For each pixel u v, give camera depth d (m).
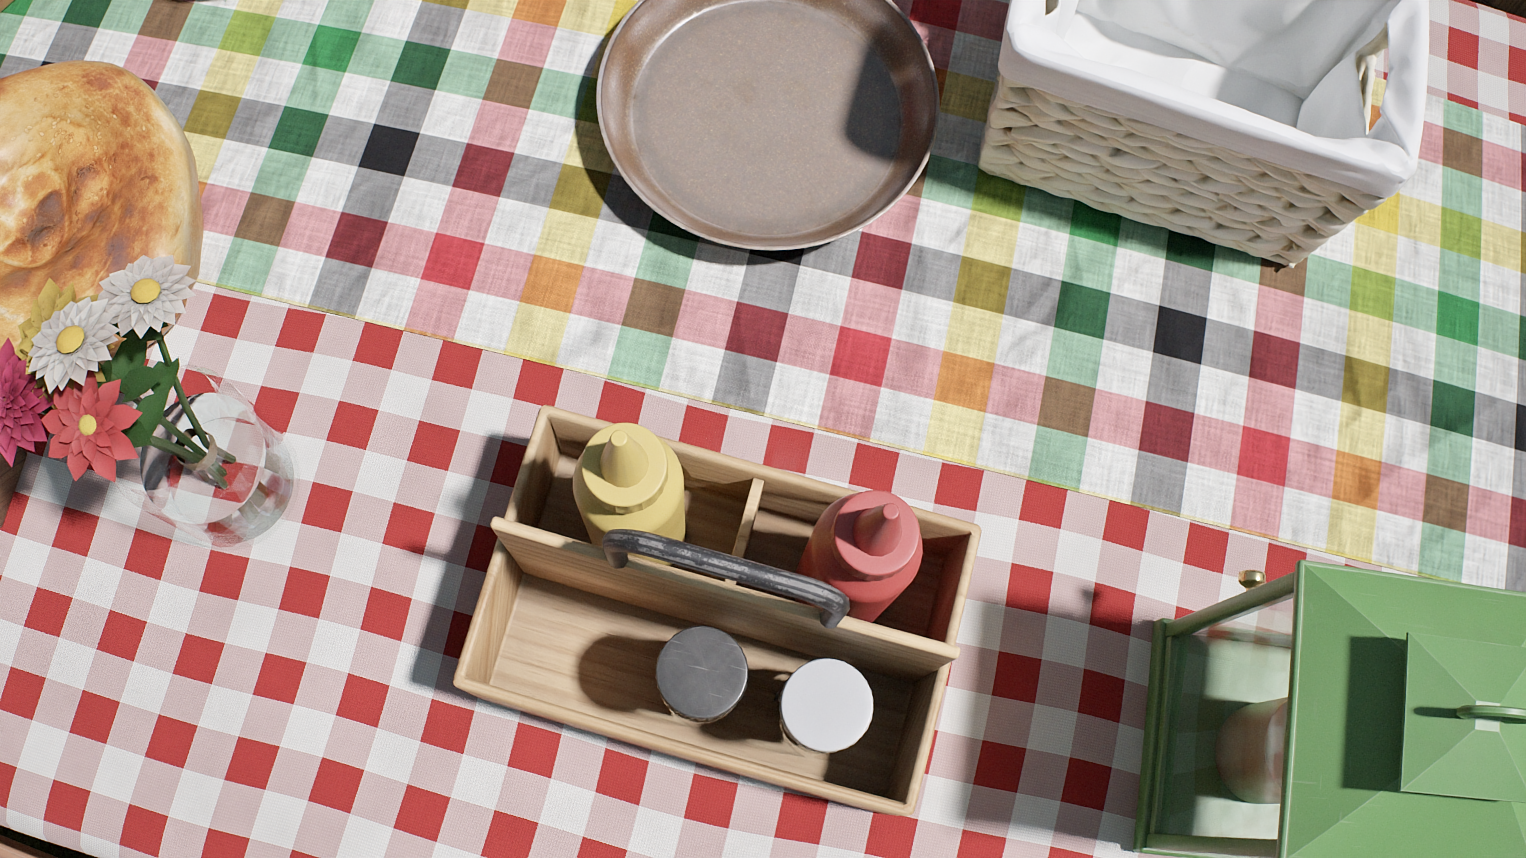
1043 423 0.747
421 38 0.803
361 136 0.784
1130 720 0.704
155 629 0.701
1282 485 0.741
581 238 0.769
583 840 0.679
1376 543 0.733
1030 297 0.767
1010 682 0.708
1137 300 0.769
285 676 0.697
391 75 0.796
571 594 0.708
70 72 0.748
